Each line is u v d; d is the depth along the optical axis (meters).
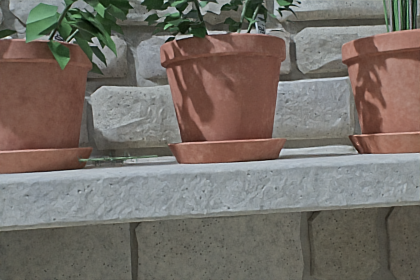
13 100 0.639
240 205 0.568
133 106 0.888
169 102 0.891
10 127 0.643
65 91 0.667
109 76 0.893
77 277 0.876
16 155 0.632
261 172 0.570
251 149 0.657
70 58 0.660
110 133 0.883
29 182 0.545
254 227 0.913
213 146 0.651
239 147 0.652
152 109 0.888
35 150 0.635
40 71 0.643
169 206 0.559
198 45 0.649
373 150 0.726
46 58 0.639
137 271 0.901
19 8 0.869
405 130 0.707
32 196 0.545
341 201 0.579
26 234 0.873
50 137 0.660
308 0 0.921
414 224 0.935
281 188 0.572
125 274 0.890
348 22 0.943
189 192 0.562
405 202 0.588
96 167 0.718
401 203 0.588
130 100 0.888
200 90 0.663
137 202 0.556
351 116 0.935
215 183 0.565
